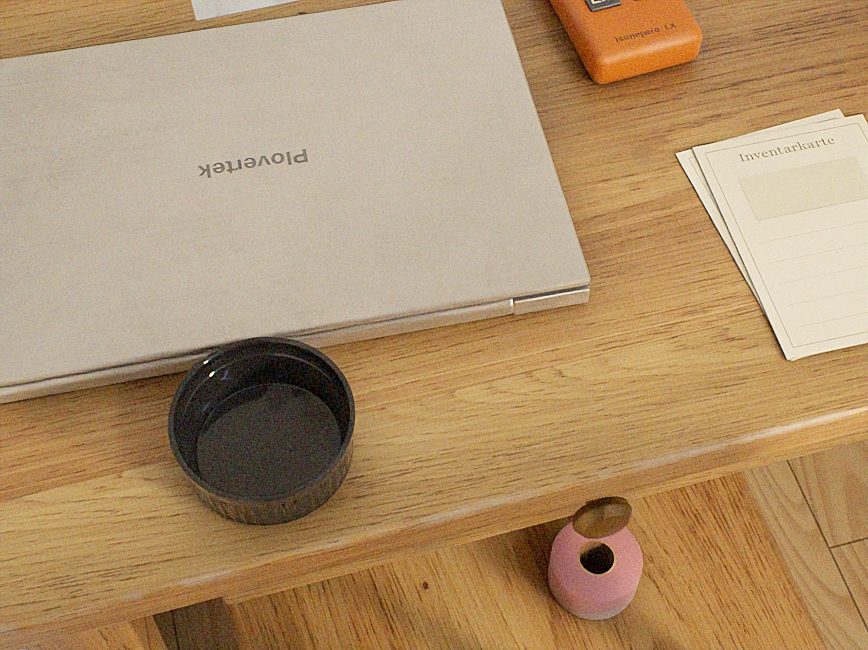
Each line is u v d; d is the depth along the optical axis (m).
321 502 0.642
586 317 0.709
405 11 0.802
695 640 0.922
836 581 1.418
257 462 0.655
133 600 0.629
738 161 0.762
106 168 0.739
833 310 0.707
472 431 0.672
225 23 0.831
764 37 0.818
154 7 0.839
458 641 0.923
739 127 0.779
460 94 0.765
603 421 0.675
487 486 0.656
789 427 0.673
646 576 0.948
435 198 0.725
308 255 0.705
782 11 0.830
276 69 0.778
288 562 0.640
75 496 0.656
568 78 0.802
